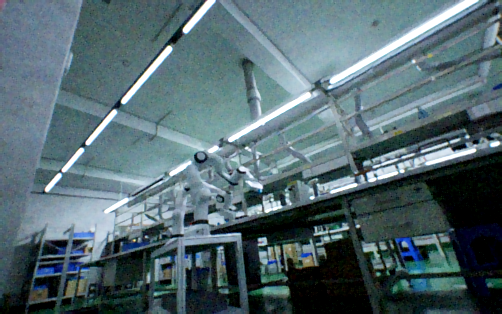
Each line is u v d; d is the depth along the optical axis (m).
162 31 3.074
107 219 8.051
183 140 5.376
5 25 0.892
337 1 3.014
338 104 2.585
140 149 5.896
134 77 3.726
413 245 4.448
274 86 4.378
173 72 3.741
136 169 6.977
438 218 1.188
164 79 3.852
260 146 6.656
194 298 1.570
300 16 3.138
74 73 3.504
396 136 1.942
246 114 5.103
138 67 3.557
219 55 3.556
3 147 0.762
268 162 7.861
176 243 1.480
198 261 10.218
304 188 1.945
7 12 0.913
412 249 4.212
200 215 1.742
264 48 3.191
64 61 1.014
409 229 1.256
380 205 1.376
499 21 1.668
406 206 1.290
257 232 2.855
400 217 1.296
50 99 0.917
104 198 8.206
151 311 1.995
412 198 1.280
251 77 3.567
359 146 2.102
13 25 0.913
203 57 3.550
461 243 1.719
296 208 1.698
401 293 1.966
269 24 3.187
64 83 3.653
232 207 2.337
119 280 3.524
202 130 5.464
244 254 4.235
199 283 3.643
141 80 2.777
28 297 5.204
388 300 1.804
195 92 4.242
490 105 1.580
